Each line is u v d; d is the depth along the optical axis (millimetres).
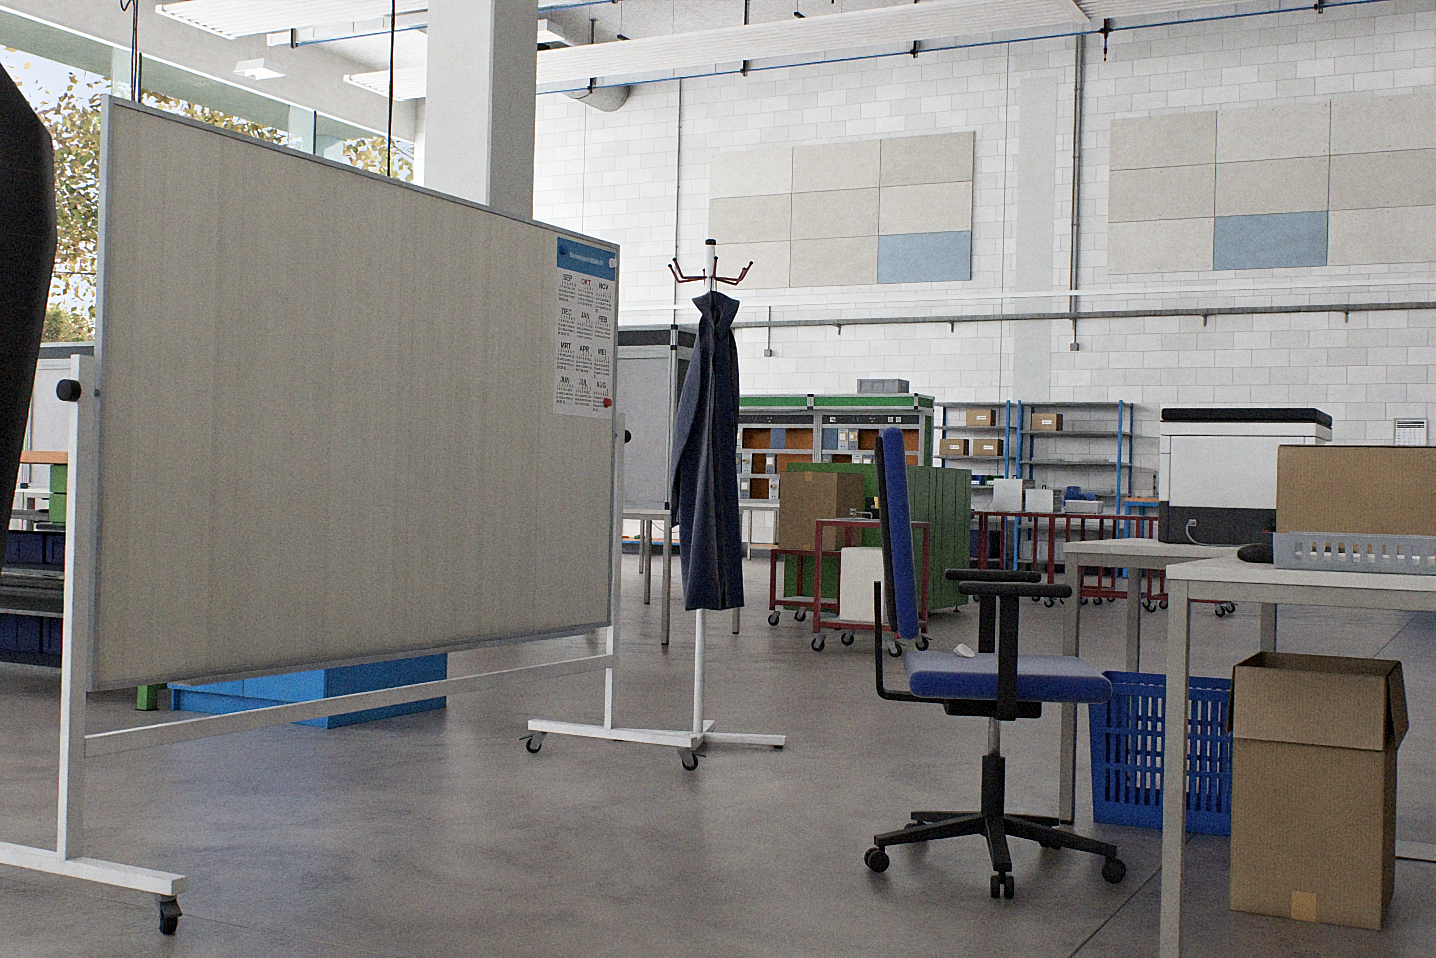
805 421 14668
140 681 3234
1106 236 18276
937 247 19188
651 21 19509
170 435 3297
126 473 3195
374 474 3885
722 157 20571
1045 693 3413
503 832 3890
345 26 17475
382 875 3435
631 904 3248
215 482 3413
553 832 3904
